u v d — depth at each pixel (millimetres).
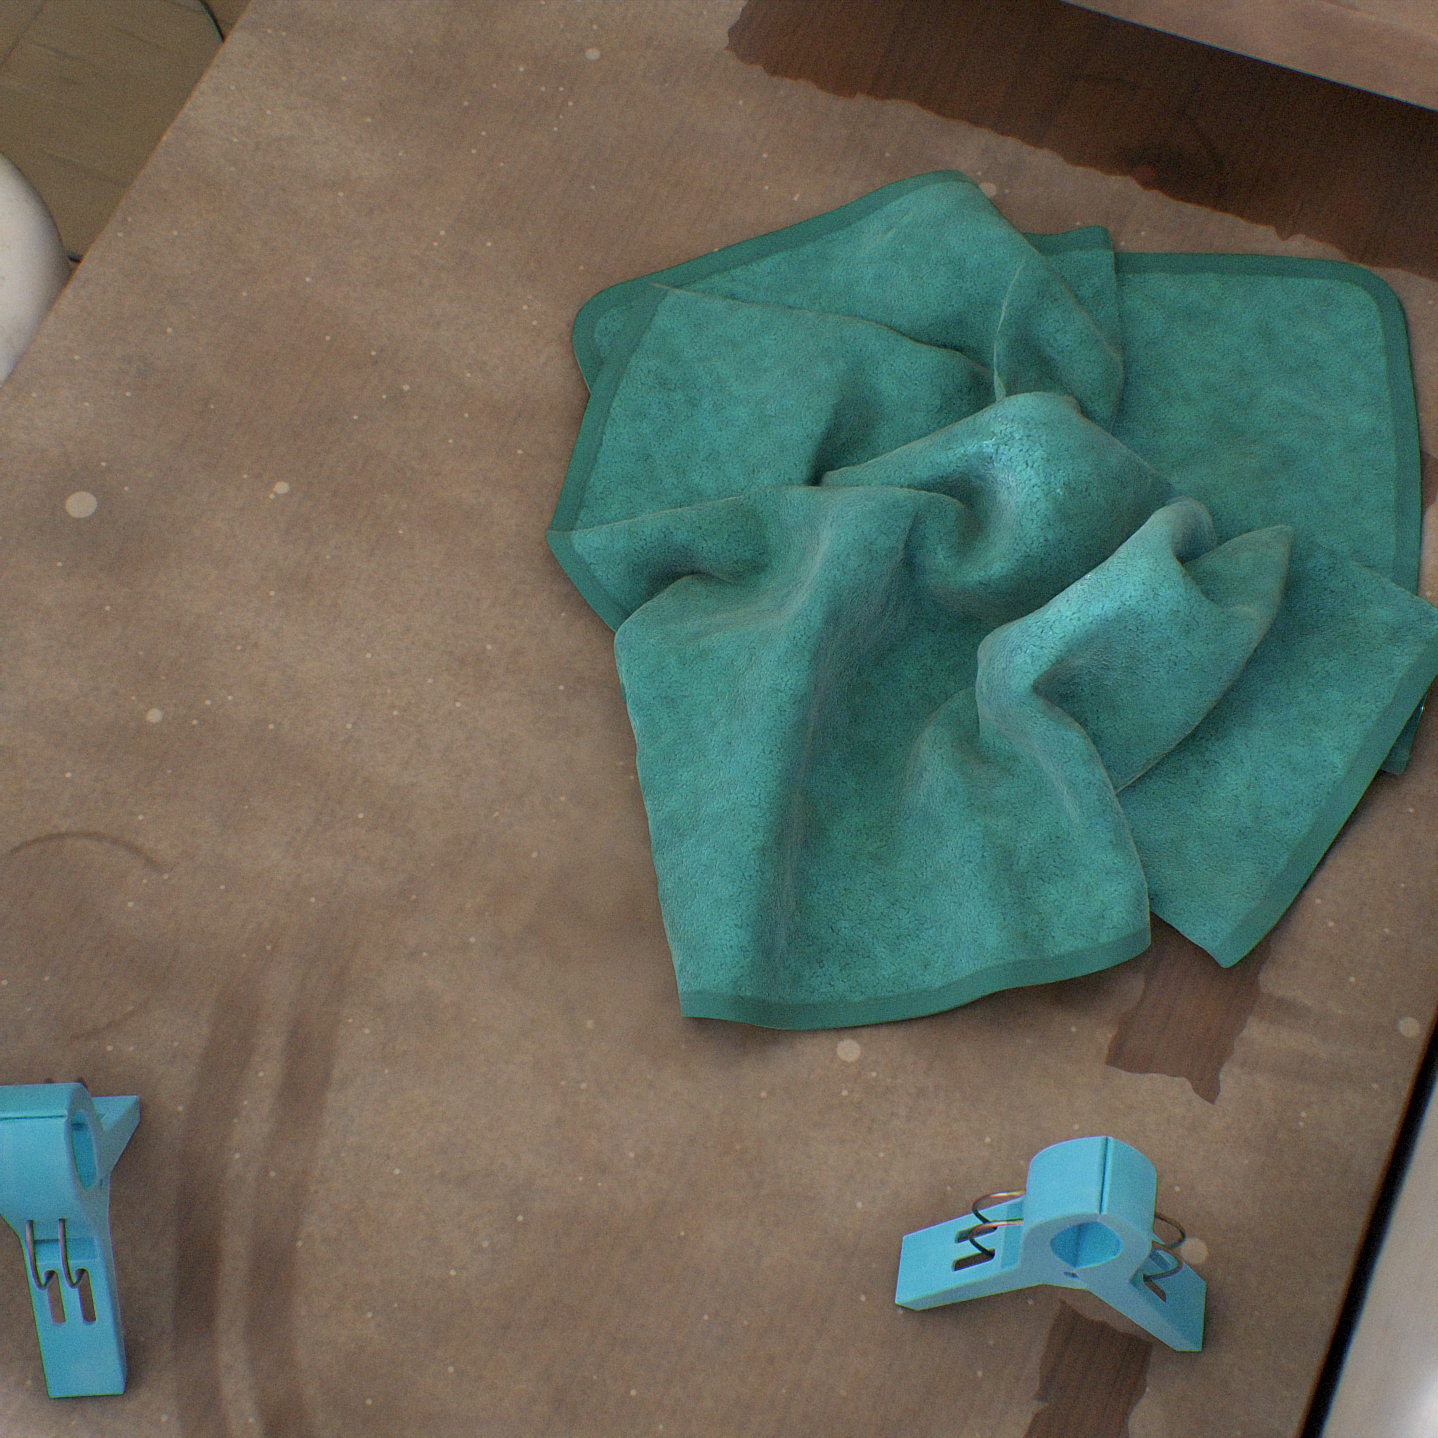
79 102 1978
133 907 753
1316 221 866
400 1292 708
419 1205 718
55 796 767
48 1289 706
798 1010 740
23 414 822
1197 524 770
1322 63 793
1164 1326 689
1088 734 763
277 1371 699
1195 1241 720
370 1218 717
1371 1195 727
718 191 865
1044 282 809
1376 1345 670
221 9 2019
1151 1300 678
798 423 806
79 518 806
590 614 797
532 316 842
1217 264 855
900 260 832
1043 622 740
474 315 842
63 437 819
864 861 760
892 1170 726
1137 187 870
